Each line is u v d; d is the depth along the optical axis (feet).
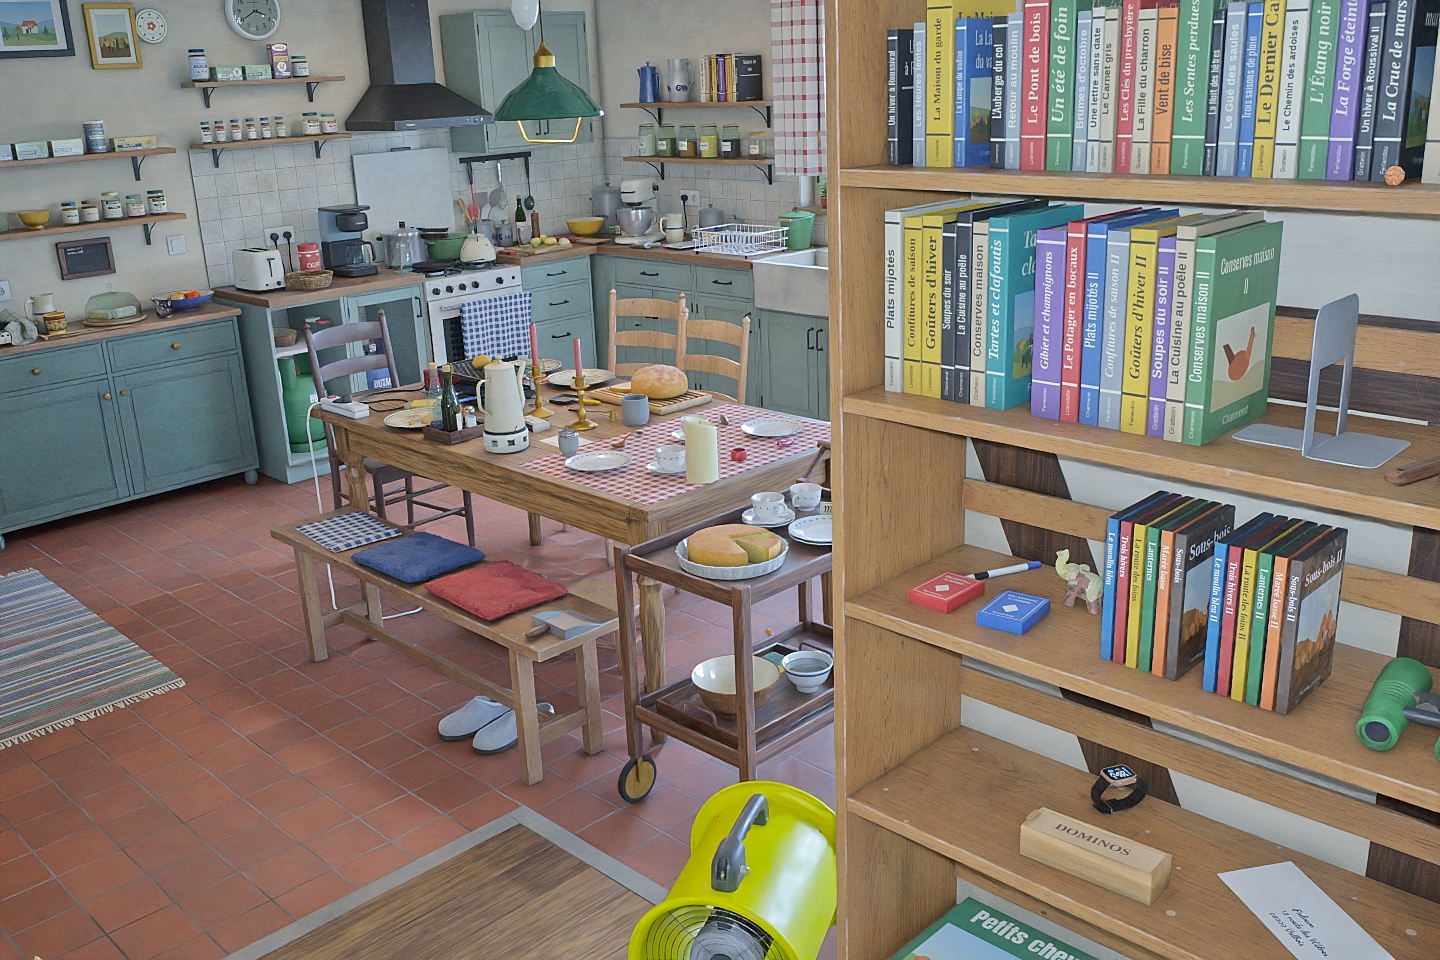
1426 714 4.519
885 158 5.619
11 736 12.780
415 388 15.779
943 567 6.364
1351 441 4.752
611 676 13.575
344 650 14.460
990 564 6.376
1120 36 4.641
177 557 17.539
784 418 13.459
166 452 19.451
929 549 6.451
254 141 20.304
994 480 6.501
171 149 19.317
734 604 9.633
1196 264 4.627
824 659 11.306
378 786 11.647
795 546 10.753
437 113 21.464
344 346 20.662
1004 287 5.223
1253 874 5.597
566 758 11.993
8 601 16.211
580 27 23.691
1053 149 4.923
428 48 21.883
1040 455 6.271
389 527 13.848
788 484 12.768
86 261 19.329
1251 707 4.892
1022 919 7.097
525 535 17.809
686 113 24.117
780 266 20.619
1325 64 4.171
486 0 23.412
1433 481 4.304
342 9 21.494
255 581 16.575
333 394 21.327
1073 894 5.535
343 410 14.599
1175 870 5.663
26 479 18.089
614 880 10.164
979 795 6.311
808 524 11.057
